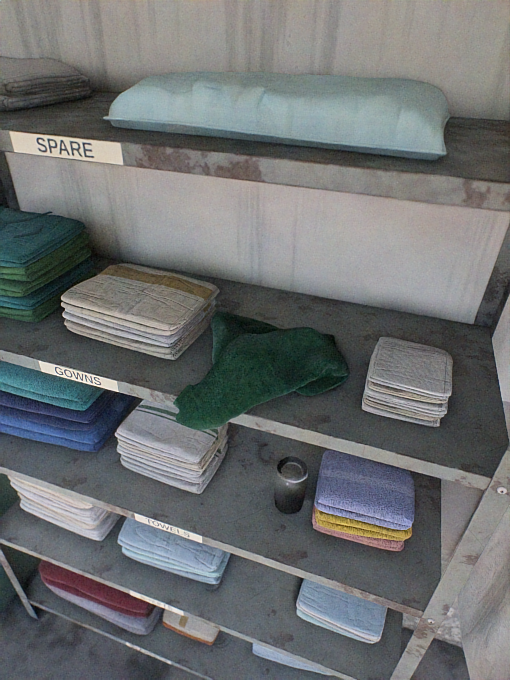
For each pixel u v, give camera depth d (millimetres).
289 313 948
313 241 953
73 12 863
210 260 1062
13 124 592
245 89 536
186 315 796
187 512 981
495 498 620
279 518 974
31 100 705
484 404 728
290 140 525
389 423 687
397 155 491
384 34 724
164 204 1022
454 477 628
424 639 866
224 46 810
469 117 747
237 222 987
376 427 679
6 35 931
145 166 528
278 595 1209
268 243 990
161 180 993
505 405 1012
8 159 1097
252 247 1008
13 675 1481
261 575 1252
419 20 701
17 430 1130
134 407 1247
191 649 1433
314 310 961
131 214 1066
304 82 563
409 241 887
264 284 1049
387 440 658
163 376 766
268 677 1376
